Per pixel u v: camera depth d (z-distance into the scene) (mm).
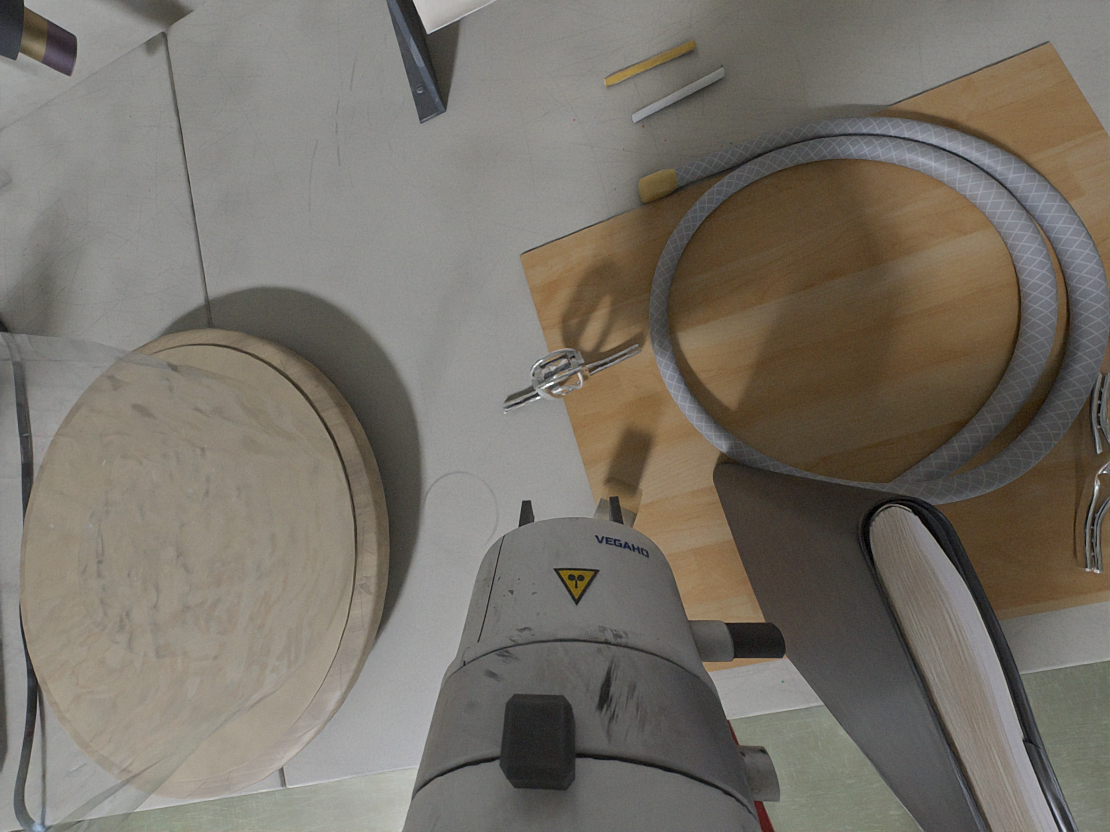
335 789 1219
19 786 328
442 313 301
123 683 282
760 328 248
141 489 297
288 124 354
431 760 78
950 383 223
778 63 264
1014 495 211
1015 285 221
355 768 280
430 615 279
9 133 444
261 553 268
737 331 250
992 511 213
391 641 283
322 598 254
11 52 318
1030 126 227
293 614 258
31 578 312
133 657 283
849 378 234
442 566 280
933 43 245
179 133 385
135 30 422
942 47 243
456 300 299
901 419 226
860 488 109
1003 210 216
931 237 232
